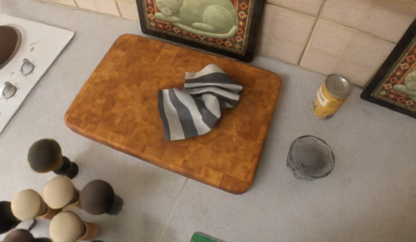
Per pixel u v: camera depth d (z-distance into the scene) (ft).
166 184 1.501
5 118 1.696
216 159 1.445
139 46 1.836
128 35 1.891
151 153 1.467
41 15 2.227
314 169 1.400
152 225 1.397
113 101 1.629
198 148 1.476
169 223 1.401
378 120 1.661
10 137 1.653
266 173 1.520
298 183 1.487
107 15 2.167
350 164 1.528
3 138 1.650
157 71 1.728
